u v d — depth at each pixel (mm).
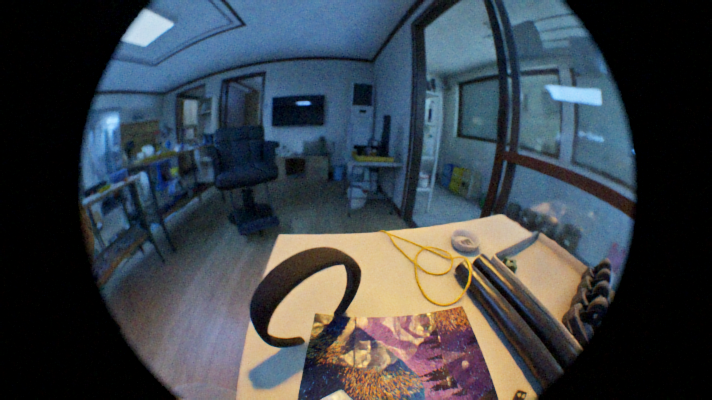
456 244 346
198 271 736
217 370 223
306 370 110
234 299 656
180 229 1082
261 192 2254
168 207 892
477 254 321
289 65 2399
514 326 106
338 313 199
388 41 1752
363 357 136
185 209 1439
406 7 976
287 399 64
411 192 1642
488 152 2141
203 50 1160
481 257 265
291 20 1202
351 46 2042
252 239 1232
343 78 2659
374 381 101
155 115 1683
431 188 1796
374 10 1102
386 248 364
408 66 1379
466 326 159
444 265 301
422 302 220
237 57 1795
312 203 2025
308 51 2151
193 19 491
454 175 2651
